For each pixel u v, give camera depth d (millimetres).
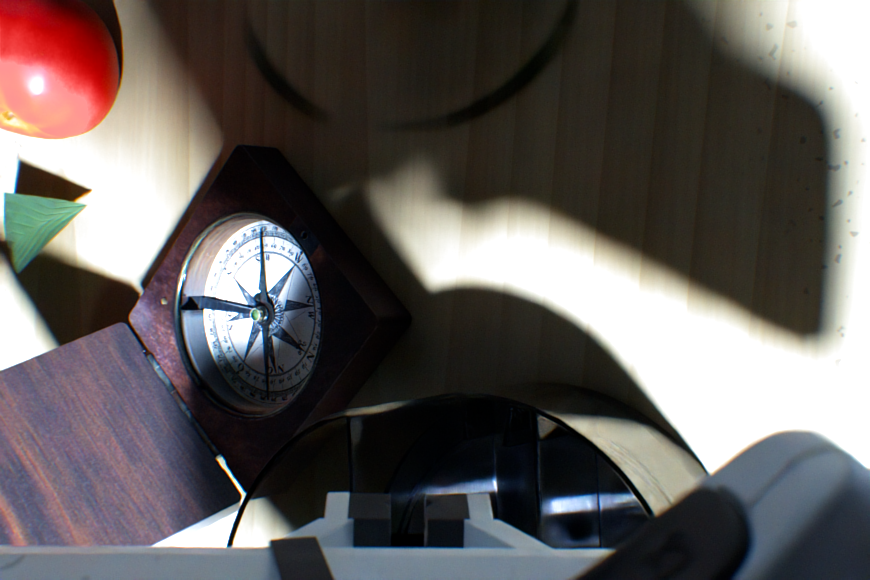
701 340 372
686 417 376
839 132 346
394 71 437
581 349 396
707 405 372
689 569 124
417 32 431
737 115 363
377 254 444
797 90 352
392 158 439
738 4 362
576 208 396
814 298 352
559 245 400
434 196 428
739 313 365
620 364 388
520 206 408
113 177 527
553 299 402
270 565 236
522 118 407
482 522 278
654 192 380
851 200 345
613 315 389
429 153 429
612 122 387
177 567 235
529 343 408
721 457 369
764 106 358
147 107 513
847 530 118
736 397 366
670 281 377
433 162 428
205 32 492
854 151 344
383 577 233
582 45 393
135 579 230
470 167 419
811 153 351
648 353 383
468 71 419
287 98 467
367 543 280
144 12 512
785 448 129
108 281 531
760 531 122
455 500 289
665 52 376
